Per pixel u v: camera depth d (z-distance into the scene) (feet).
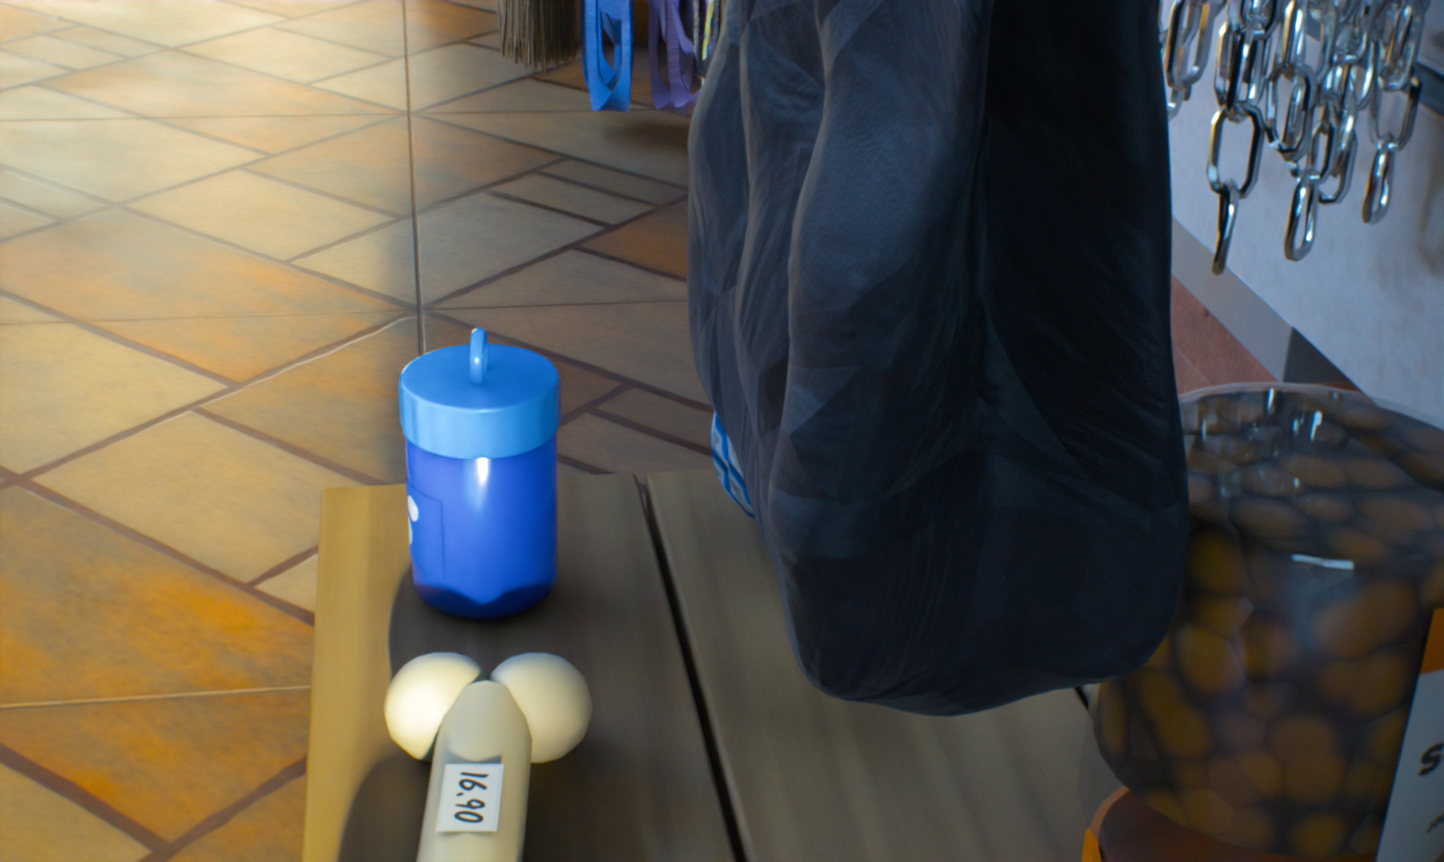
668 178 5.760
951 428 1.183
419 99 6.403
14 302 4.750
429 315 4.763
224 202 5.445
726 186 1.559
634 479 2.173
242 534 3.755
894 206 1.079
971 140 1.047
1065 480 1.189
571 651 1.849
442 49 6.969
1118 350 1.132
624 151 5.978
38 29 7.031
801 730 1.744
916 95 1.091
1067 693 1.812
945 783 1.679
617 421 4.261
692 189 1.653
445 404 1.775
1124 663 1.229
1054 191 1.134
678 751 1.709
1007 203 1.165
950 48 1.054
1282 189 1.935
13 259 5.005
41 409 4.220
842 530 1.130
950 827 1.624
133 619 3.466
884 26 1.116
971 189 1.161
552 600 1.932
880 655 1.205
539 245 5.222
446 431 1.783
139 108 6.211
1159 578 1.189
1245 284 2.047
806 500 1.134
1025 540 1.222
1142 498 1.167
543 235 5.292
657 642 1.868
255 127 6.073
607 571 1.987
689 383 4.454
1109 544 1.191
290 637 3.430
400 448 4.108
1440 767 1.326
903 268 1.071
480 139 6.039
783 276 1.323
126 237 5.173
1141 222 1.091
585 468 4.054
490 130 6.125
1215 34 2.078
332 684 1.785
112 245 5.117
